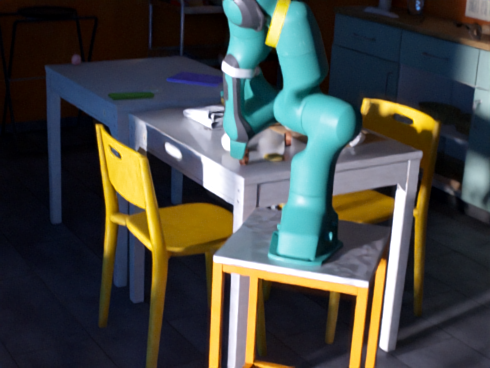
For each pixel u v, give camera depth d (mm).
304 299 3485
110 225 3046
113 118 3288
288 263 2117
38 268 3625
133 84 3593
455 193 4492
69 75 3700
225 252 2161
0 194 4433
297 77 2034
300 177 2157
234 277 2655
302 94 2107
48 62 5447
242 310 2678
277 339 3165
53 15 4959
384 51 4790
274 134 2982
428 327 3304
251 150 2790
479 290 3636
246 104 2291
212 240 2857
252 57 2165
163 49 5792
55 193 4037
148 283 3550
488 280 3735
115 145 2713
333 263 2130
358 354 2103
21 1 5235
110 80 3644
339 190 2741
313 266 2107
